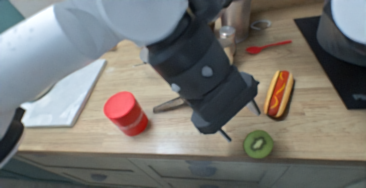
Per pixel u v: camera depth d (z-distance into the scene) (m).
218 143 0.391
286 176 0.571
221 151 0.379
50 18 0.156
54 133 0.515
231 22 0.555
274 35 0.589
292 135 0.369
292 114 0.398
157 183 0.891
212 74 0.199
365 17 0.149
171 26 0.144
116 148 0.439
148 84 0.565
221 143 0.390
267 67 0.505
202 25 0.182
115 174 0.825
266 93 0.449
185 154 0.392
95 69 0.654
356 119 0.362
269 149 0.335
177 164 0.592
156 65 0.193
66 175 0.981
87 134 0.487
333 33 0.442
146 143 0.430
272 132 0.382
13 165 0.951
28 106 0.596
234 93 0.246
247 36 0.611
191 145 0.402
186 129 0.431
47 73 0.176
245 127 0.402
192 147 0.398
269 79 0.475
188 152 0.393
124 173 0.787
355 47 0.172
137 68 0.633
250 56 0.549
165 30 0.145
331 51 0.472
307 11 0.636
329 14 0.188
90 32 0.213
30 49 0.159
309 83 0.441
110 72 0.652
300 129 0.373
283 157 0.346
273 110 0.382
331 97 0.405
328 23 0.447
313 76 0.452
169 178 0.773
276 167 0.512
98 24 0.211
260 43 0.578
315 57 0.491
